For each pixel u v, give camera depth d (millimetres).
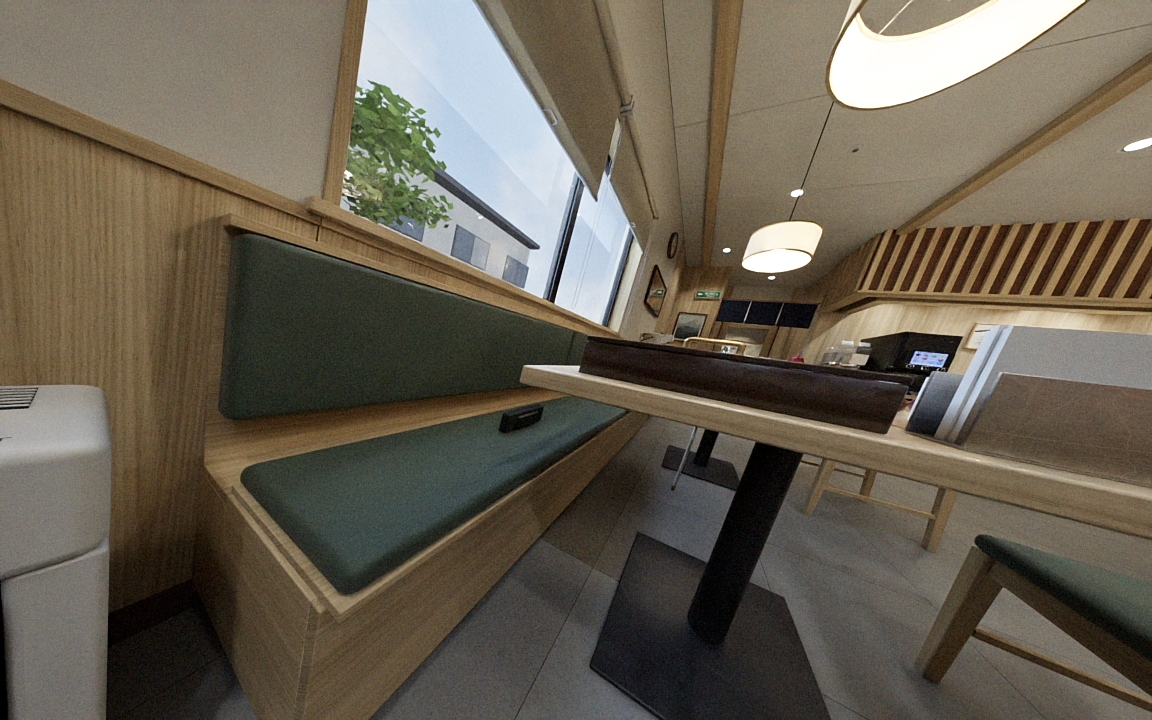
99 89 271
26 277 268
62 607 185
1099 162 1558
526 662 441
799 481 1458
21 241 261
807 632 574
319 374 438
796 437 180
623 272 2026
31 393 222
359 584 232
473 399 860
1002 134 1489
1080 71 1175
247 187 362
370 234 489
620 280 2028
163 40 291
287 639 259
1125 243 1930
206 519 390
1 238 254
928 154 1678
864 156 1763
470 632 472
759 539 474
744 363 223
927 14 1076
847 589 717
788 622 579
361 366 490
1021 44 411
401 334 536
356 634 268
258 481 324
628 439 1546
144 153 296
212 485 375
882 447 162
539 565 637
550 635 487
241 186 358
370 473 371
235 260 341
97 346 309
